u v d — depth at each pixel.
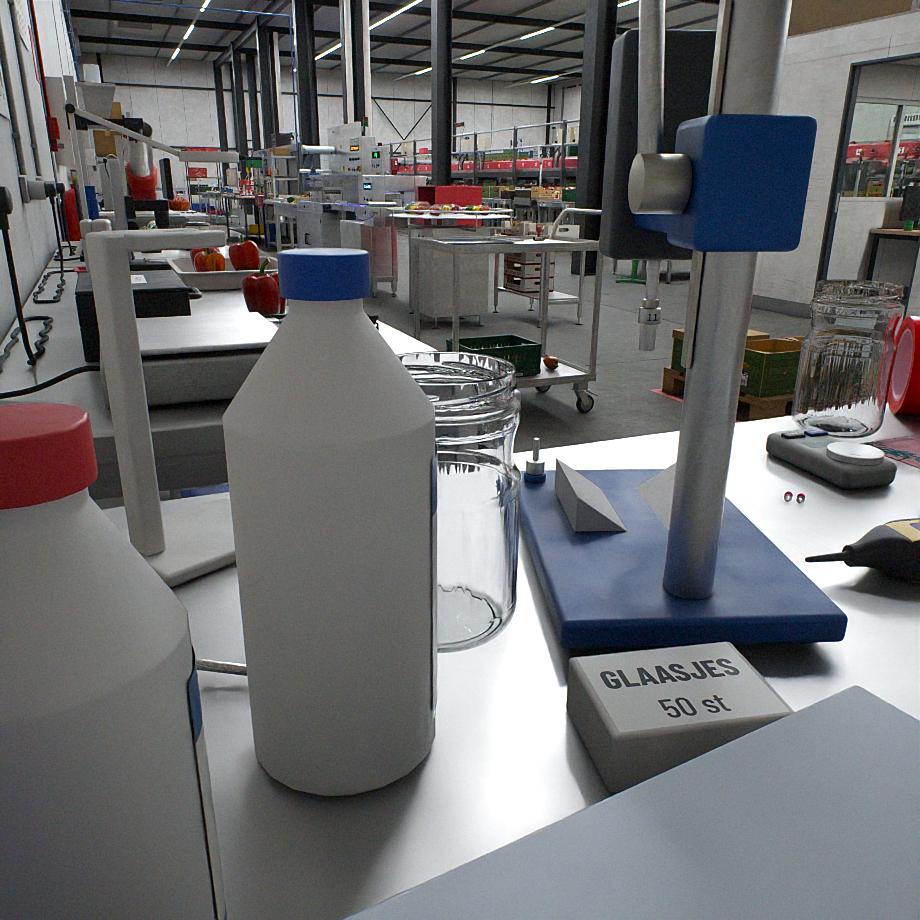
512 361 3.943
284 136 20.687
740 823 0.227
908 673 0.418
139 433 0.490
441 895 0.203
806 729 0.266
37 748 0.179
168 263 2.052
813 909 0.200
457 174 21.708
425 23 24.925
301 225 10.144
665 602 0.439
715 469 0.415
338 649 0.301
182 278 1.828
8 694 0.175
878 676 0.415
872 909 0.200
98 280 0.461
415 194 7.475
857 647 0.441
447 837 0.310
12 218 1.703
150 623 0.198
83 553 0.188
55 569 0.183
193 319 1.042
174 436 0.828
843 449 0.695
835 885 0.207
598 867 0.212
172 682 0.202
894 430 0.838
